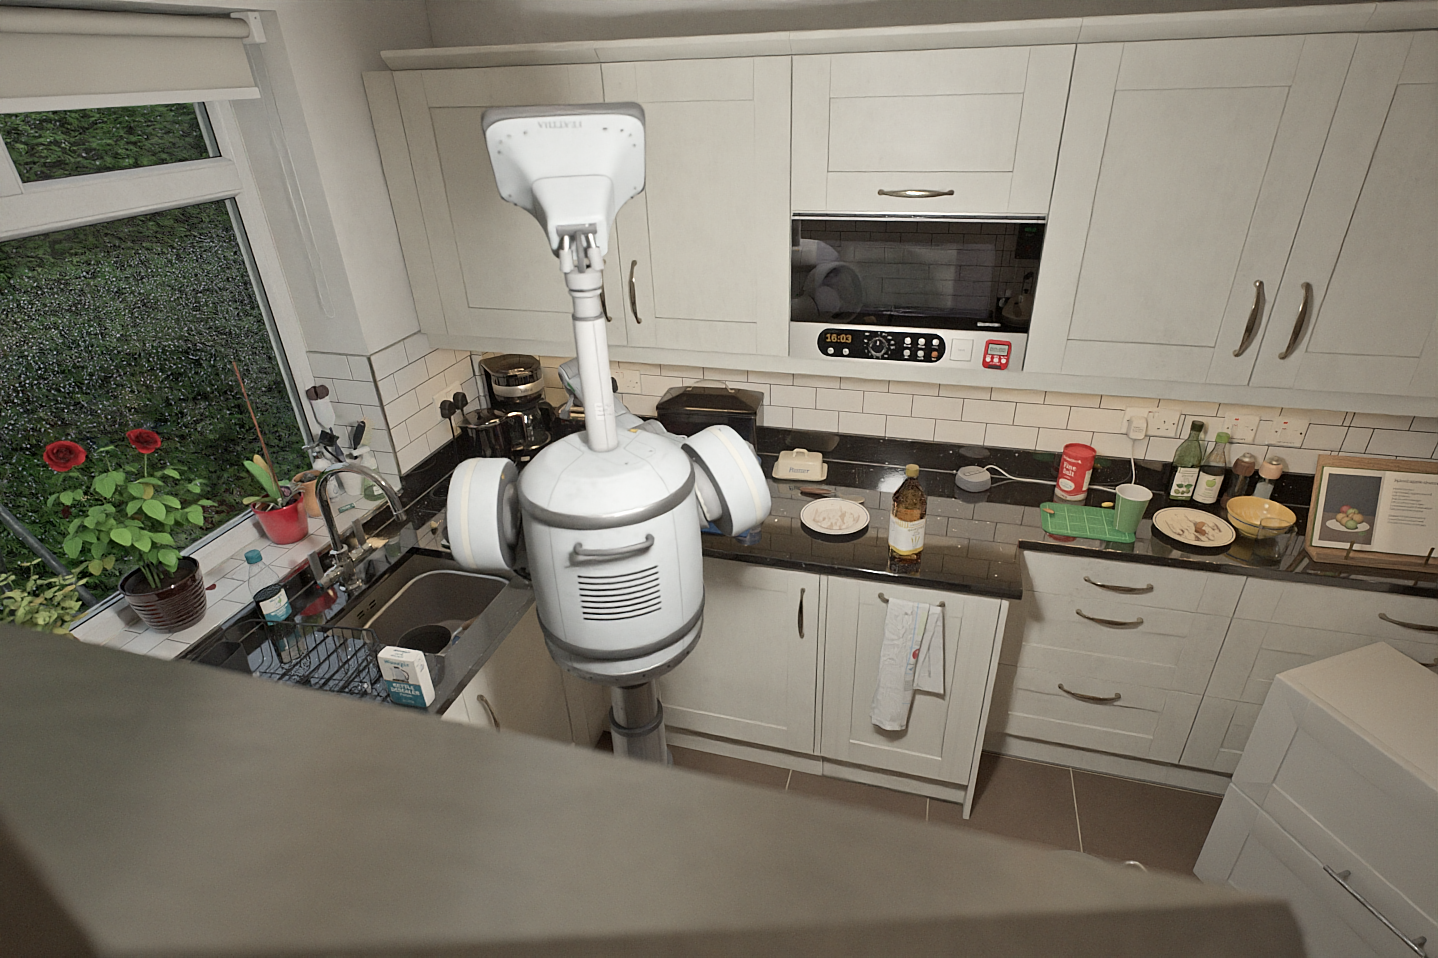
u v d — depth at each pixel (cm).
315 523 220.5
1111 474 232.7
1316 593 197.5
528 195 119.4
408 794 32.6
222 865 23.9
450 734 43.2
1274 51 149.2
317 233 203.7
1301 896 187.4
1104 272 176.6
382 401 224.0
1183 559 200.6
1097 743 239.5
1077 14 184.0
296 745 37.2
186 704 41.6
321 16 190.3
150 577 173.9
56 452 152.2
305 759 35.3
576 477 124.8
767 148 183.6
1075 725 238.6
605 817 33.2
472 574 215.1
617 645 133.5
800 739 241.1
